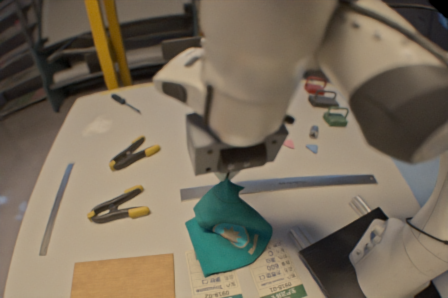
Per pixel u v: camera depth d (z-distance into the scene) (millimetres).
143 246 530
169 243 532
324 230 540
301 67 135
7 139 2269
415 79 77
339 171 632
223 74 145
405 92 85
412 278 320
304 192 593
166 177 623
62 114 2363
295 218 556
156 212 571
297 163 643
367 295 422
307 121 747
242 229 511
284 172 626
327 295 435
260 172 626
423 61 70
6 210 1700
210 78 154
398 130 105
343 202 579
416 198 592
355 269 453
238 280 489
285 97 157
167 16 1692
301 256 474
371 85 104
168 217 564
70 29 1686
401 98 89
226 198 388
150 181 619
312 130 678
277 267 499
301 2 75
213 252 504
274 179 607
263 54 114
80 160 676
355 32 94
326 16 86
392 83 90
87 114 811
